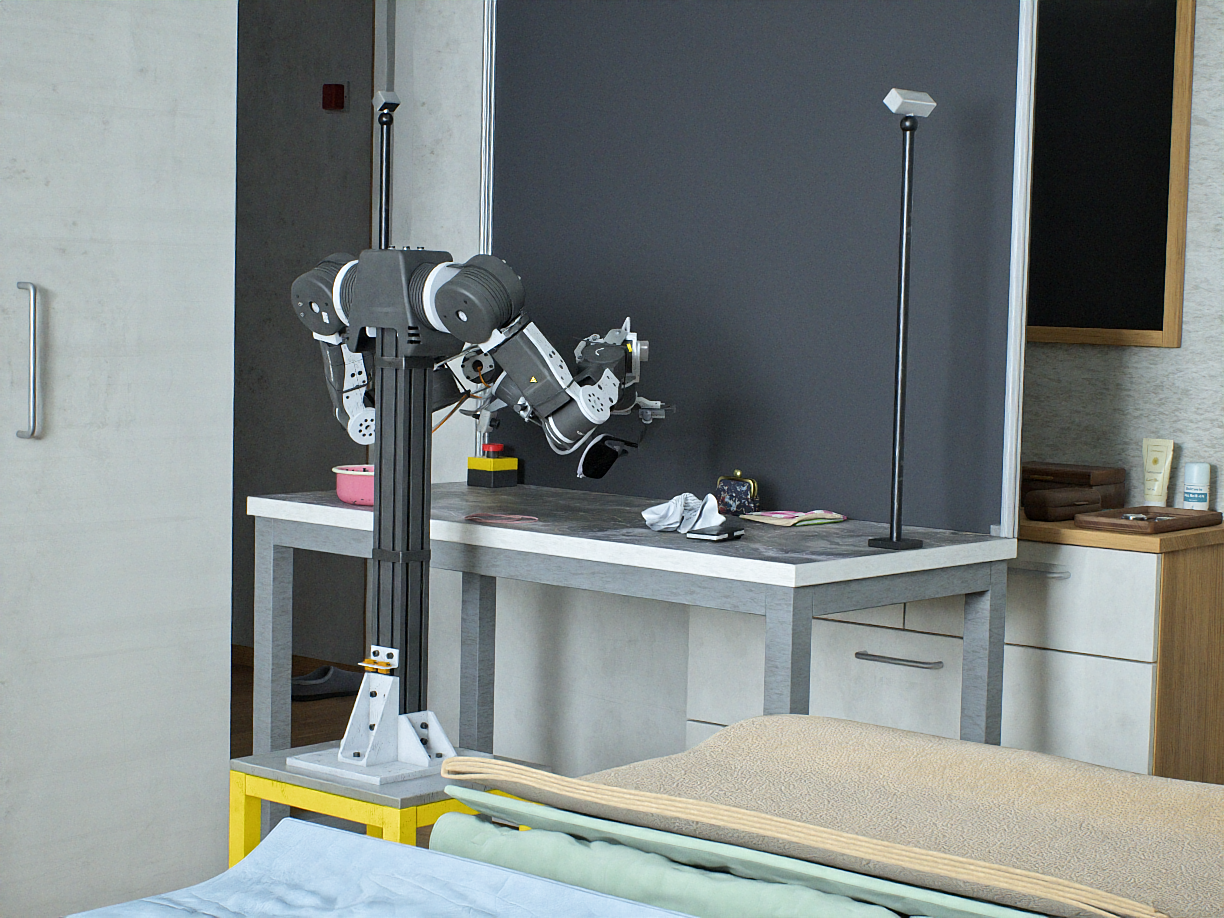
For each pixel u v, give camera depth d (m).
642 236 4.266
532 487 4.441
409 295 3.421
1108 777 2.666
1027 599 4.052
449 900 2.235
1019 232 3.710
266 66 7.008
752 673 4.441
